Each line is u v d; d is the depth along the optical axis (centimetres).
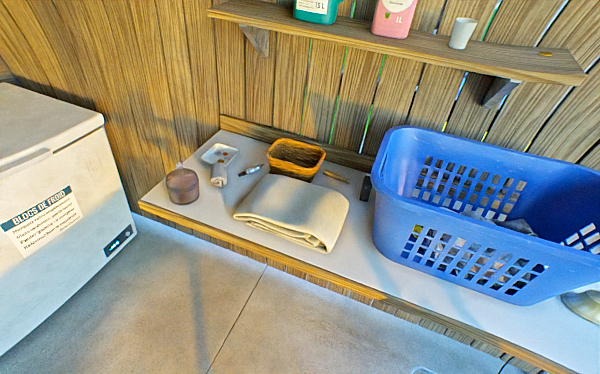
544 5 88.5
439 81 105.8
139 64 147.4
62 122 150.5
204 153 130.7
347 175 130.8
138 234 214.9
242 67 129.1
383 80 112.0
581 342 87.9
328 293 193.6
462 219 77.0
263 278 197.6
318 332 175.8
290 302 187.4
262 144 142.4
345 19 102.7
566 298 95.5
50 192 147.3
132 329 169.2
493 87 97.7
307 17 96.1
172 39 133.7
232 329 173.3
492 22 92.9
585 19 88.3
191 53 134.2
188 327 172.2
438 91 107.5
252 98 135.3
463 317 88.7
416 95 110.7
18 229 140.8
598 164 104.2
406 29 90.2
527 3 89.0
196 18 124.7
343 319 182.4
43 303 163.0
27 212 141.4
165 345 164.6
